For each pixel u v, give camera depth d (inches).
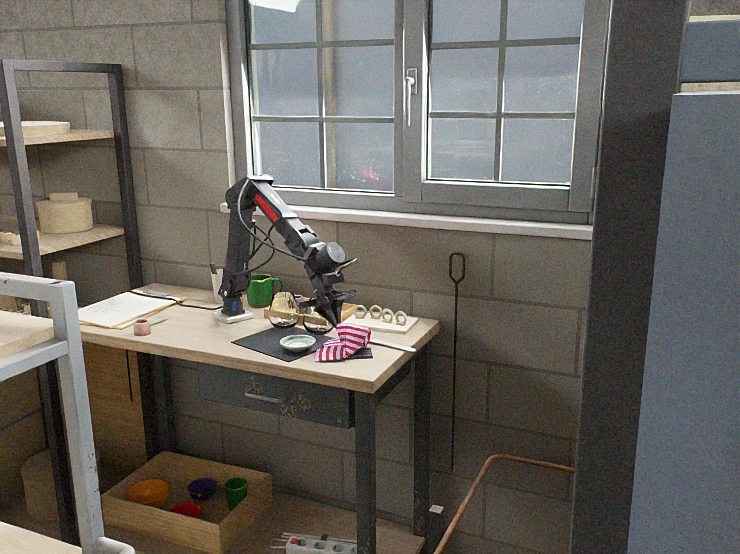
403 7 78.71
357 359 72.03
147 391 105.74
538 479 84.37
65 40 98.02
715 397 14.65
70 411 39.04
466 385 85.30
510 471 85.66
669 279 14.46
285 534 90.02
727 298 14.10
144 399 106.30
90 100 98.80
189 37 89.61
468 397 85.58
